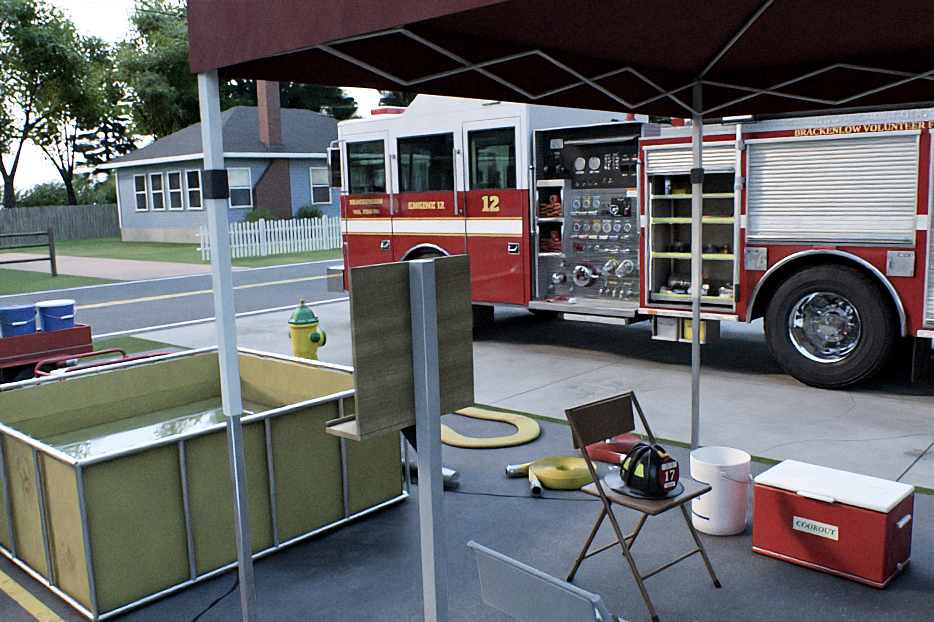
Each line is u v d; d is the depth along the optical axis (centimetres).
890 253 625.9
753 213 697.4
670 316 797.3
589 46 349.3
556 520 432.0
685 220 745.9
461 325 286.9
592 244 827.9
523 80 331.8
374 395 259.0
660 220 762.6
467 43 305.6
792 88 406.7
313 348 715.2
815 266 670.4
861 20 344.8
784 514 371.2
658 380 733.2
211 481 373.8
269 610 346.3
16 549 397.3
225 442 377.8
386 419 263.6
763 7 347.3
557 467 495.9
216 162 227.1
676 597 345.9
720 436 564.4
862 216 639.4
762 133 680.9
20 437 361.9
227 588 367.1
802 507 364.6
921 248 612.1
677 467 337.7
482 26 299.0
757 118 676.4
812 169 660.6
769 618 325.7
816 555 362.5
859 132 630.2
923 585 346.1
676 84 425.3
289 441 404.9
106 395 512.2
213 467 374.0
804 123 661.1
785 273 727.4
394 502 457.6
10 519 391.0
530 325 1052.4
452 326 283.5
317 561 392.2
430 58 292.0
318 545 410.3
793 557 370.8
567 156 833.8
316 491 419.9
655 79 409.1
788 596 342.5
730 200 769.4
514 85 320.8
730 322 1024.6
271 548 398.5
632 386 714.6
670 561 379.6
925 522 410.0
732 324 1009.6
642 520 376.8
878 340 643.4
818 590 346.4
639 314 799.3
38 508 368.2
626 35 343.7
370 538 417.0
